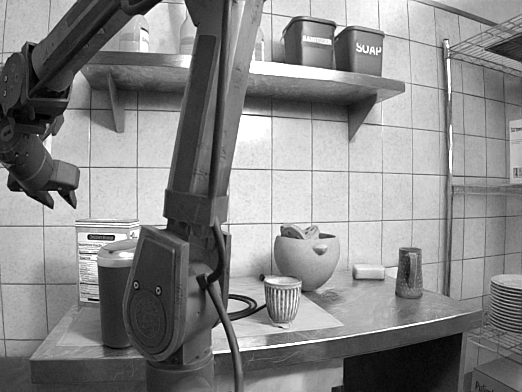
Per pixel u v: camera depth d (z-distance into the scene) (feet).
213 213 0.897
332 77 3.354
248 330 2.379
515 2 5.124
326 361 2.328
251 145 3.987
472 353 4.938
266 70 3.186
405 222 4.533
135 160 3.674
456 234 4.777
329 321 2.532
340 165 4.270
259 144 4.010
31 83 1.230
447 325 2.497
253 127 3.989
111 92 3.153
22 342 3.391
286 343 2.175
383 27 4.408
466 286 4.856
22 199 3.381
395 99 4.463
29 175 1.492
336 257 3.197
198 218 0.901
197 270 1.041
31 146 1.425
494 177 4.989
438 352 3.015
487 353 5.034
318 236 3.509
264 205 4.038
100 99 3.567
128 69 2.974
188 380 0.920
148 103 3.694
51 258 3.467
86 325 2.353
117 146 3.623
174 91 3.698
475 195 4.865
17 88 1.217
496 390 4.154
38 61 1.197
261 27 3.991
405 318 2.532
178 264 0.867
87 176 3.551
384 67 4.415
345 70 3.744
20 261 3.383
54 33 1.168
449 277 4.630
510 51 4.378
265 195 4.039
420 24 4.565
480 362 4.996
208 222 0.895
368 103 3.833
